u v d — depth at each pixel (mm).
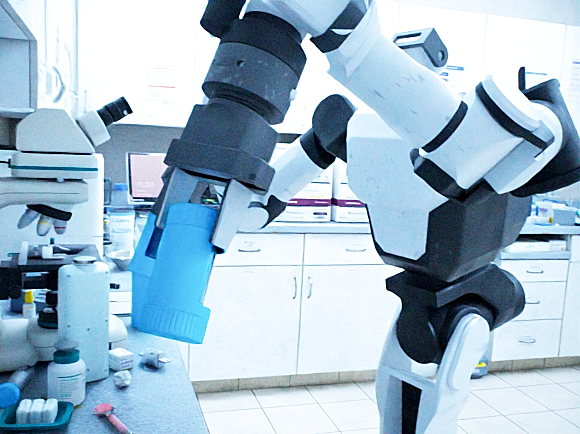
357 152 1058
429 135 603
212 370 2971
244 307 2972
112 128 3251
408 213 1006
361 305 3158
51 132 1006
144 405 905
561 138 777
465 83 3465
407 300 1104
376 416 2923
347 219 3113
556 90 842
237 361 3002
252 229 1303
